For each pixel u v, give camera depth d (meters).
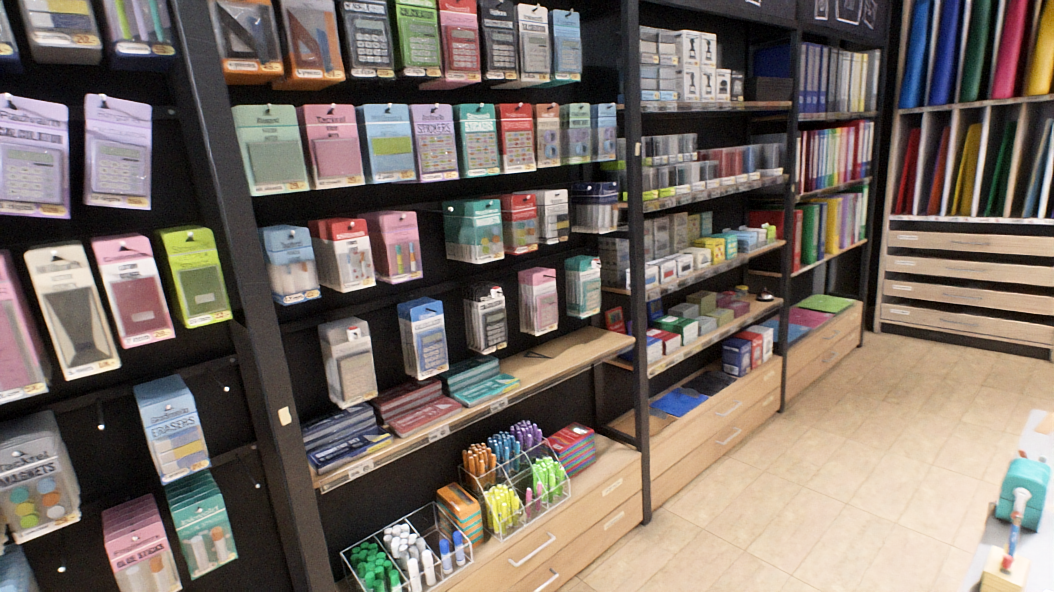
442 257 1.558
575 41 1.509
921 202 3.507
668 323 2.175
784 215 2.556
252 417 1.254
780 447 2.516
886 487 2.177
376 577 1.373
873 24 2.918
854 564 1.807
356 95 1.324
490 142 1.369
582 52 1.794
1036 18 2.851
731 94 2.090
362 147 1.192
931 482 2.184
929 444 2.441
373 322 1.442
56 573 1.062
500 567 1.570
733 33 2.422
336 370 1.213
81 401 1.027
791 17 2.283
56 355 1.015
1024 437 1.493
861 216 3.274
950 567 1.763
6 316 0.819
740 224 2.719
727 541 1.959
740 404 2.397
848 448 2.463
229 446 1.243
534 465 1.747
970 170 3.235
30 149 0.803
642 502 2.040
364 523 1.511
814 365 3.055
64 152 0.838
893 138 3.455
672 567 1.860
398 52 1.196
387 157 1.184
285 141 1.051
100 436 1.078
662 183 1.877
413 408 1.427
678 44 1.858
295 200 1.263
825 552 1.869
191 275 0.976
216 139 0.934
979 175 3.177
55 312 0.859
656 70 1.779
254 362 1.240
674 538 1.995
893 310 3.689
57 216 0.848
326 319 1.318
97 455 1.079
